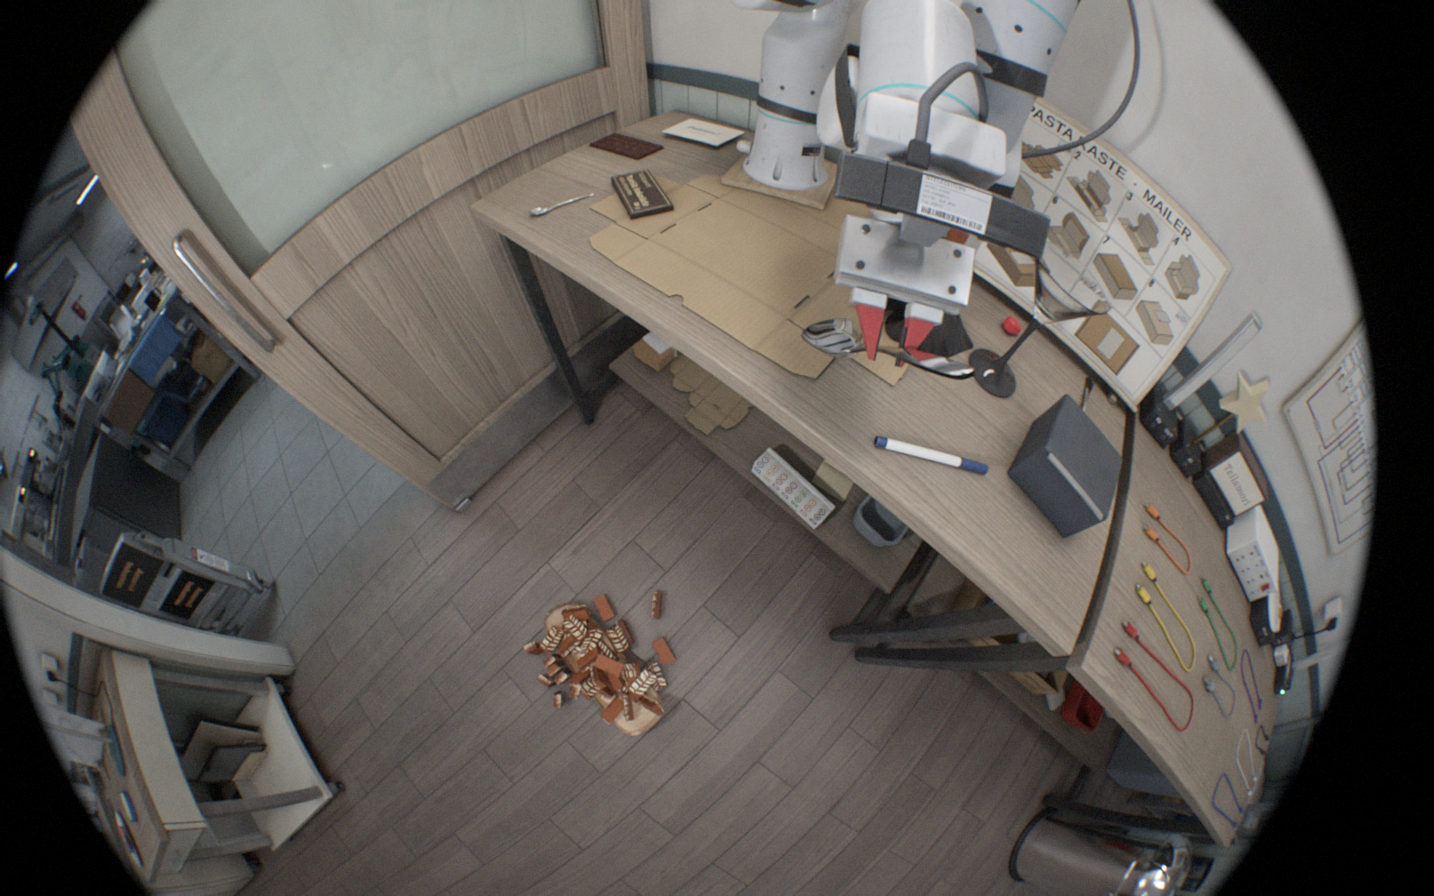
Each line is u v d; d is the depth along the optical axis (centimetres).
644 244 56.1
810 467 119.9
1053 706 77.4
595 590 121.6
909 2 14.9
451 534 130.0
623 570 124.2
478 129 59.8
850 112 25.0
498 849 82.4
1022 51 15.5
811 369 45.3
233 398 168.7
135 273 184.9
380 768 91.3
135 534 50.5
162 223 20.8
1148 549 32.5
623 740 101.4
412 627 115.3
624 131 77.9
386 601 118.9
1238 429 23.6
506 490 136.9
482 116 58.2
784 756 97.4
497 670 110.3
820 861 79.8
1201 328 29.0
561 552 127.0
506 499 135.4
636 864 82.4
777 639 113.4
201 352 127.7
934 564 104.9
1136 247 30.3
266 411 160.6
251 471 144.0
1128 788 61.9
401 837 79.4
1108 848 32.7
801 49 39.3
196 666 58.9
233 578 93.0
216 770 51.8
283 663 98.9
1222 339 25.4
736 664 110.7
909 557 106.4
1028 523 36.3
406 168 54.7
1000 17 14.1
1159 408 37.5
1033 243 15.1
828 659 109.7
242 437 154.1
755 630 114.9
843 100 25.5
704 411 128.2
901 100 17.0
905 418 42.6
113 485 75.4
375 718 99.7
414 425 98.2
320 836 71.3
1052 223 39.3
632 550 126.9
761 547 126.0
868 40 18.9
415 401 94.0
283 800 55.7
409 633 114.3
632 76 73.5
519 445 140.0
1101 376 42.7
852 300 26.4
